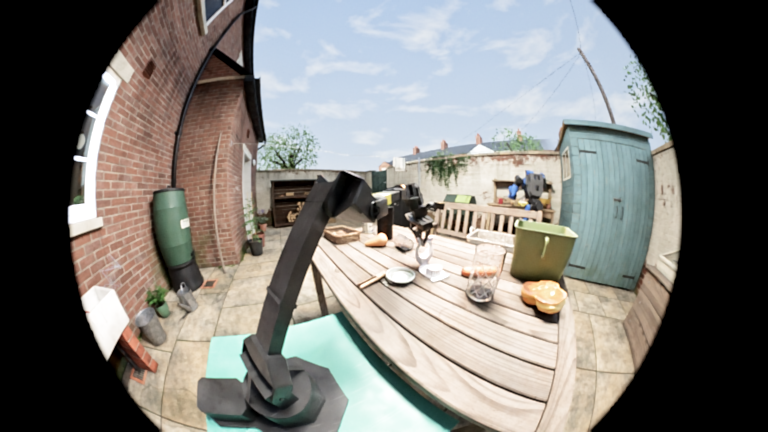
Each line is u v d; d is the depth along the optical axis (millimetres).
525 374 69
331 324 343
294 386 107
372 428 73
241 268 1580
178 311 408
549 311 151
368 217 213
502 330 192
